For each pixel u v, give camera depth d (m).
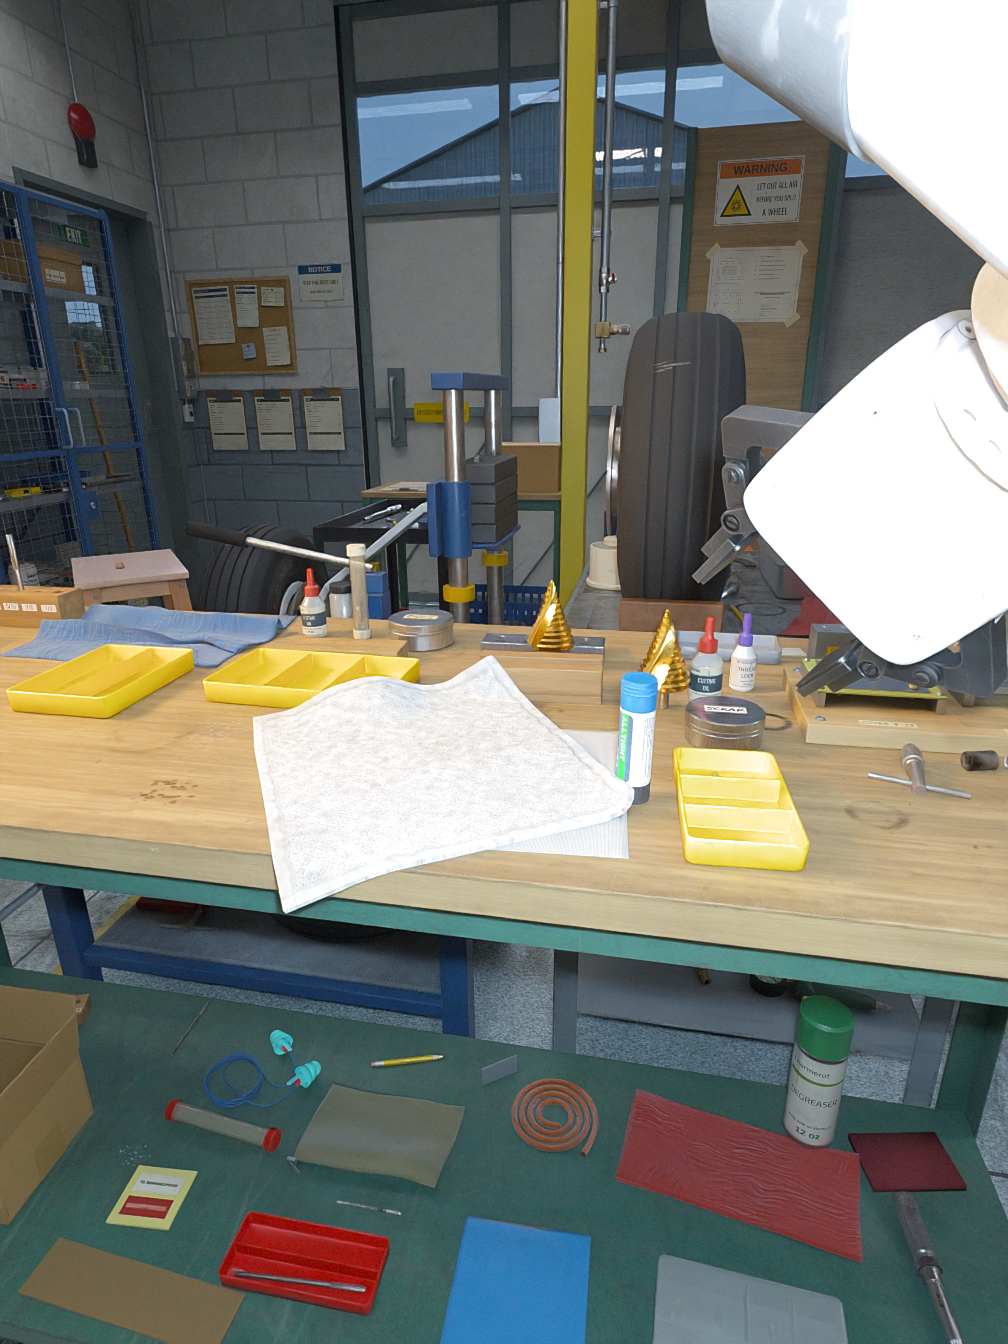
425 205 3.819
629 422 0.980
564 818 0.538
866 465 0.276
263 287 4.083
